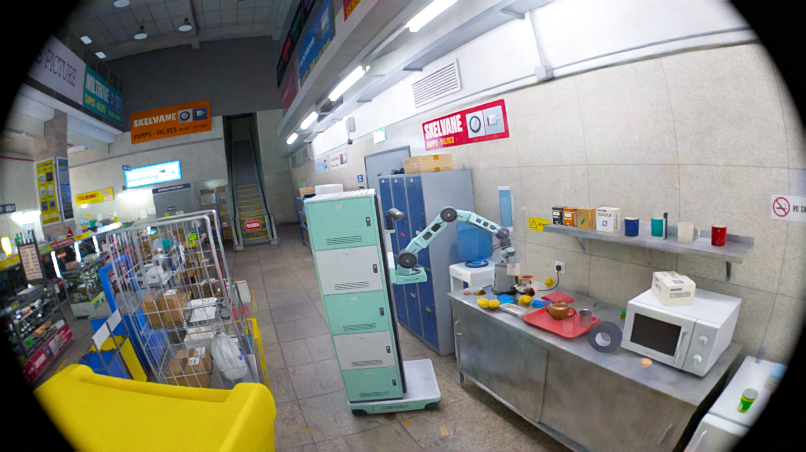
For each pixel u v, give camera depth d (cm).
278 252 865.5
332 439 200.2
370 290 207.4
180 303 233.8
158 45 959.0
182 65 1116.1
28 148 678.3
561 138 201.8
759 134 89.9
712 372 95.0
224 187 1161.8
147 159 1125.1
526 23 196.0
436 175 283.3
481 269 266.3
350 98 545.4
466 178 294.6
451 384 261.0
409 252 215.2
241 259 817.2
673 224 143.2
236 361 254.7
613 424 124.0
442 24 280.1
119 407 60.6
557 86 192.4
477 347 225.3
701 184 124.5
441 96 308.5
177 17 853.7
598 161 180.5
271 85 1283.1
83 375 76.9
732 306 99.6
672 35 112.3
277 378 284.4
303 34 762.1
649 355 119.8
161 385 79.6
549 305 195.1
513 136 241.3
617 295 182.4
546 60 193.1
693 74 111.3
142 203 1139.2
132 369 238.4
